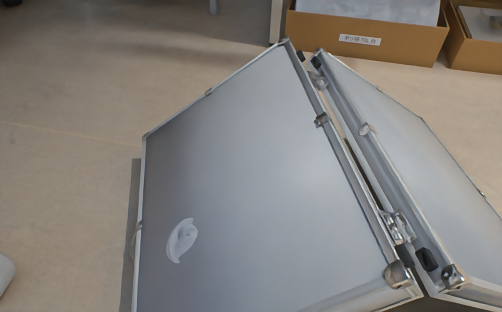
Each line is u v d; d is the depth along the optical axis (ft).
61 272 1.606
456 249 1.047
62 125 2.321
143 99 2.522
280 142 1.338
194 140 1.682
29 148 2.169
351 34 2.799
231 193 1.347
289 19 2.841
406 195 1.113
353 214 1.012
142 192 1.698
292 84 1.478
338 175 1.111
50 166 2.064
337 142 1.176
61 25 3.328
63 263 1.637
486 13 3.025
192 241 1.330
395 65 2.852
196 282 1.216
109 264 1.634
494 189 1.954
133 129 2.295
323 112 1.280
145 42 3.104
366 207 0.995
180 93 2.574
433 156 1.706
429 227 1.022
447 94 2.576
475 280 0.964
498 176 2.021
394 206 1.140
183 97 2.540
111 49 3.017
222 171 1.445
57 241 1.717
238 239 1.208
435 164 1.619
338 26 2.781
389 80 2.701
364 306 0.950
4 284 1.456
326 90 1.601
